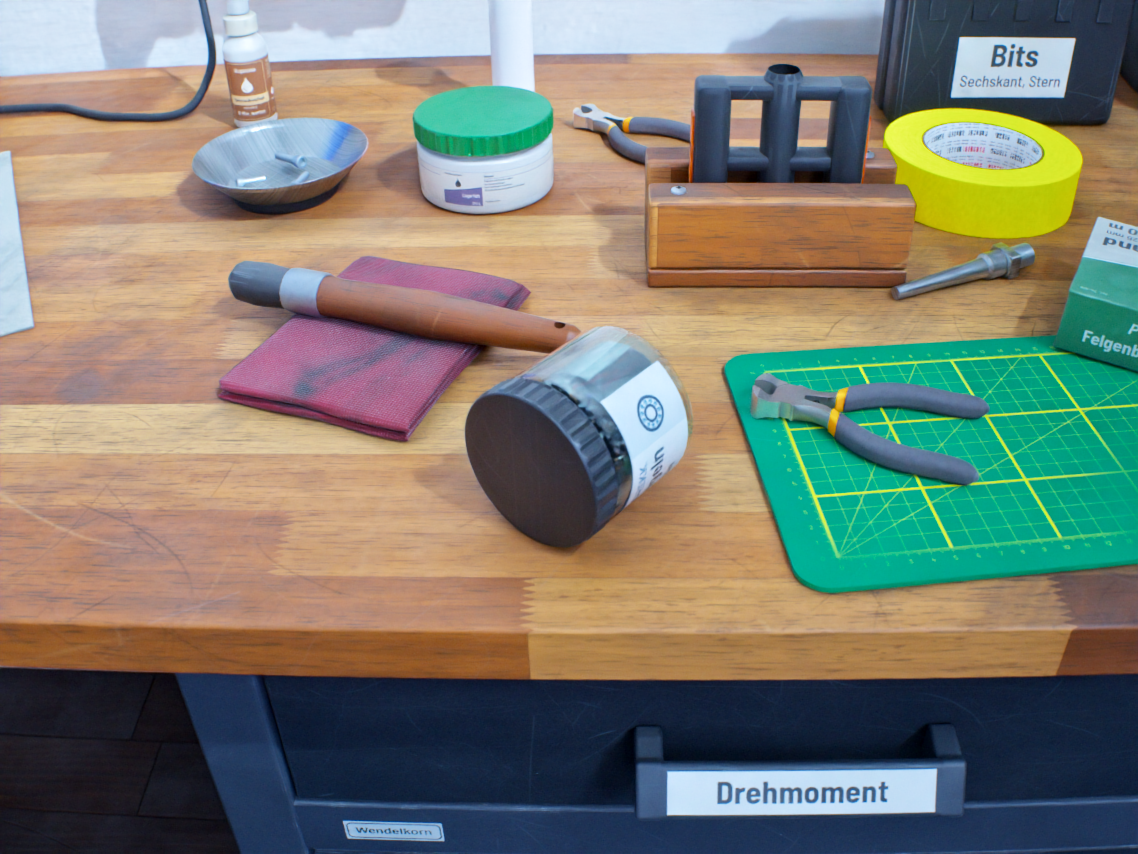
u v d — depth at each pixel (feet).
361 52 3.398
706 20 3.324
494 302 2.107
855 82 2.078
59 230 2.483
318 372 1.932
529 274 2.264
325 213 2.503
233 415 1.905
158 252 2.381
